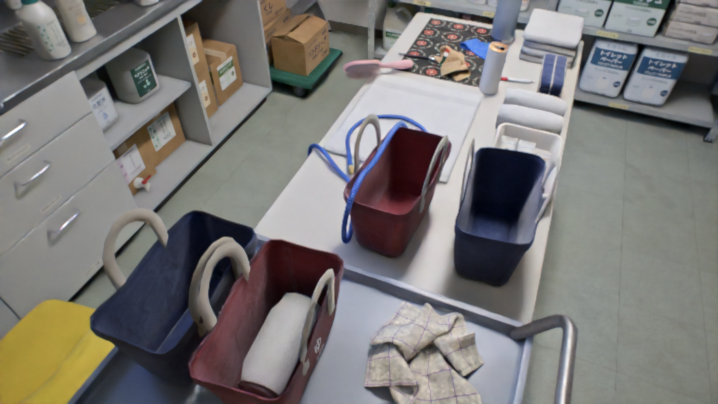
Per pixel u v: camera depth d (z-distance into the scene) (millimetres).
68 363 1029
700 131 2666
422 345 820
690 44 2332
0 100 1360
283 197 1165
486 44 1694
